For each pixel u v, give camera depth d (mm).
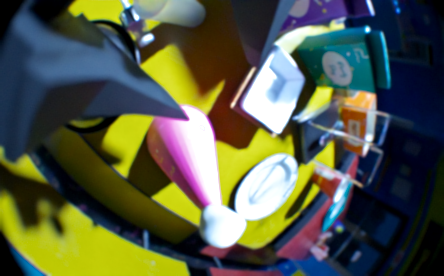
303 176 384
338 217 1002
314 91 306
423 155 1165
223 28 186
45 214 131
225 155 249
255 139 266
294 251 678
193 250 1323
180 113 71
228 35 192
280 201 348
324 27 273
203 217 67
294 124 302
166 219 562
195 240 1282
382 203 1712
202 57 188
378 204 1786
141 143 185
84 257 165
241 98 192
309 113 317
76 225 220
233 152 254
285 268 1821
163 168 136
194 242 1286
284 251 578
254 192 307
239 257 942
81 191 694
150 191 209
